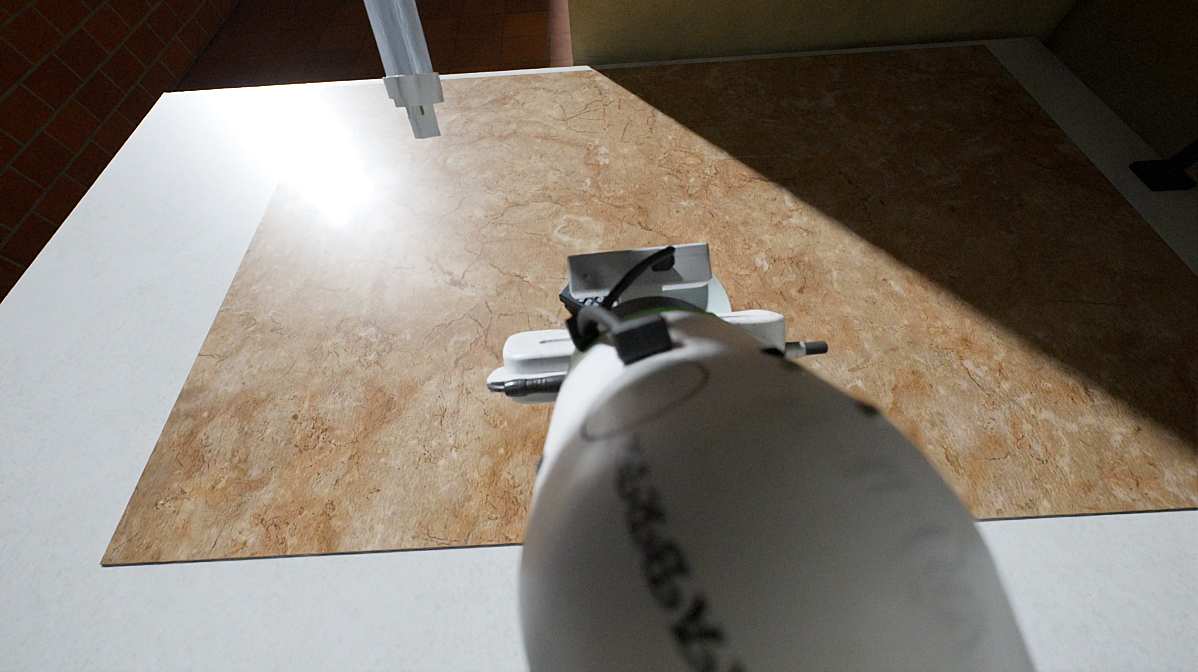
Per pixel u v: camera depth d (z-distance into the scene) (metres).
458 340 0.583
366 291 0.630
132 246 0.696
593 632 0.059
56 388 0.573
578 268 0.262
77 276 0.669
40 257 0.692
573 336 0.179
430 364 0.566
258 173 0.774
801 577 0.052
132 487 0.504
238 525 0.476
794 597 0.052
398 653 0.415
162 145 0.825
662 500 0.061
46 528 0.485
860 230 0.651
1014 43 0.885
